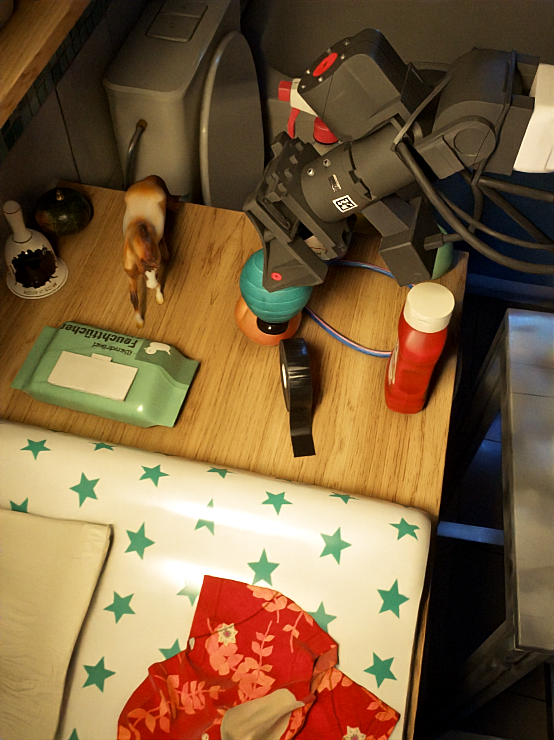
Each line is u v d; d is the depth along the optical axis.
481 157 0.526
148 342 0.851
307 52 2.206
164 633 0.679
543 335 0.966
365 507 0.704
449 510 1.748
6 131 0.920
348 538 0.688
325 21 2.166
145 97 1.131
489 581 1.651
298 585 0.694
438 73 2.114
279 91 0.798
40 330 0.914
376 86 0.529
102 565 0.691
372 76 0.524
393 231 0.638
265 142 1.824
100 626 0.681
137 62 1.166
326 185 0.607
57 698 0.628
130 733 0.625
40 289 0.938
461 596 1.631
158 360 0.832
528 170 0.534
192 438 0.828
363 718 0.639
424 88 0.557
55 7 0.624
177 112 1.160
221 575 0.700
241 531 0.696
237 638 0.670
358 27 2.189
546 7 2.043
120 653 0.668
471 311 2.097
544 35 2.103
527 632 0.748
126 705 0.635
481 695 0.947
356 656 0.670
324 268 0.657
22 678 0.644
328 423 0.841
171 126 1.176
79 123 1.114
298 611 0.684
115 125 1.204
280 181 0.613
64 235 0.991
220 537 0.700
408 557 0.681
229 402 0.856
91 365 0.820
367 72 0.522
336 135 0.568
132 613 0.688
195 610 0.682
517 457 0.863
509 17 2.087
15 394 0.860
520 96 0.503
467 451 1.251
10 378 0.872
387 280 0.967
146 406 0.804
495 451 1.839
